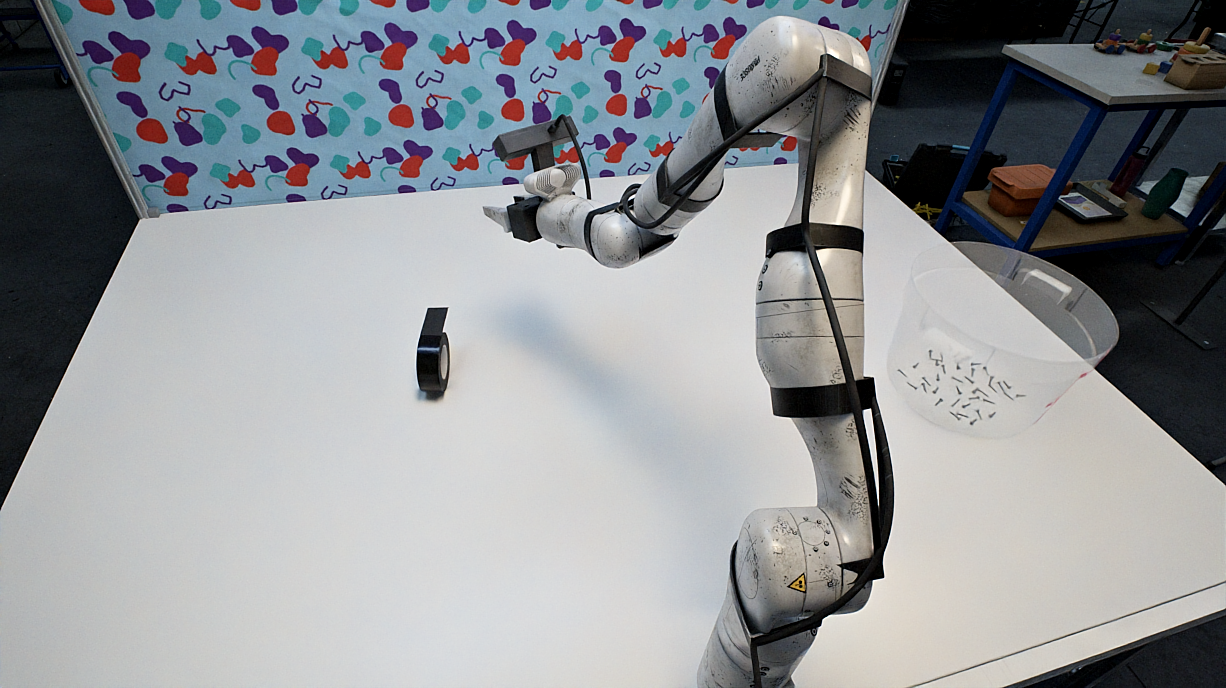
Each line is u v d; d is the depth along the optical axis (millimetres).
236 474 921
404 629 773
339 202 1488
